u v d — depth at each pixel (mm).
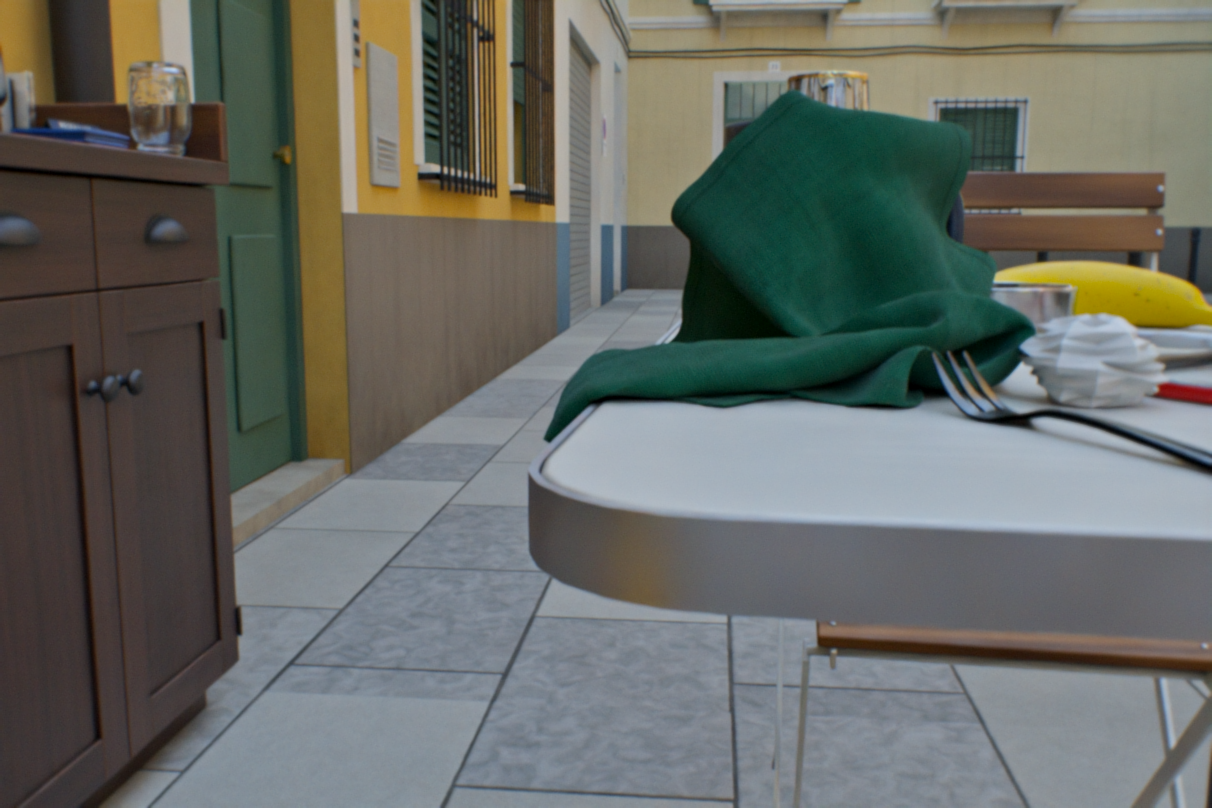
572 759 1689
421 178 4393
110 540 1449
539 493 262
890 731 1786
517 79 7016
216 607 1780
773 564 231
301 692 1932
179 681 1646
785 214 427
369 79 3738
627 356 415
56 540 1341
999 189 1224
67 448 1361
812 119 434
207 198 1708
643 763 1677
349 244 3579
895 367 371
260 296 3279
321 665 2051
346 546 2820
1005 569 224
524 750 1718
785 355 385
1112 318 379
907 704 1889
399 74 4122
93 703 1428
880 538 226
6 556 1246
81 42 1909
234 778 1628
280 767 1662
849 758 1695
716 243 438
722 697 1916
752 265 424
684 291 496
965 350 414
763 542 230
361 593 2457
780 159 433
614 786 1608
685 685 1966
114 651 1464
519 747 1728
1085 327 370
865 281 437
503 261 6188
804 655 955
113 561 1457
